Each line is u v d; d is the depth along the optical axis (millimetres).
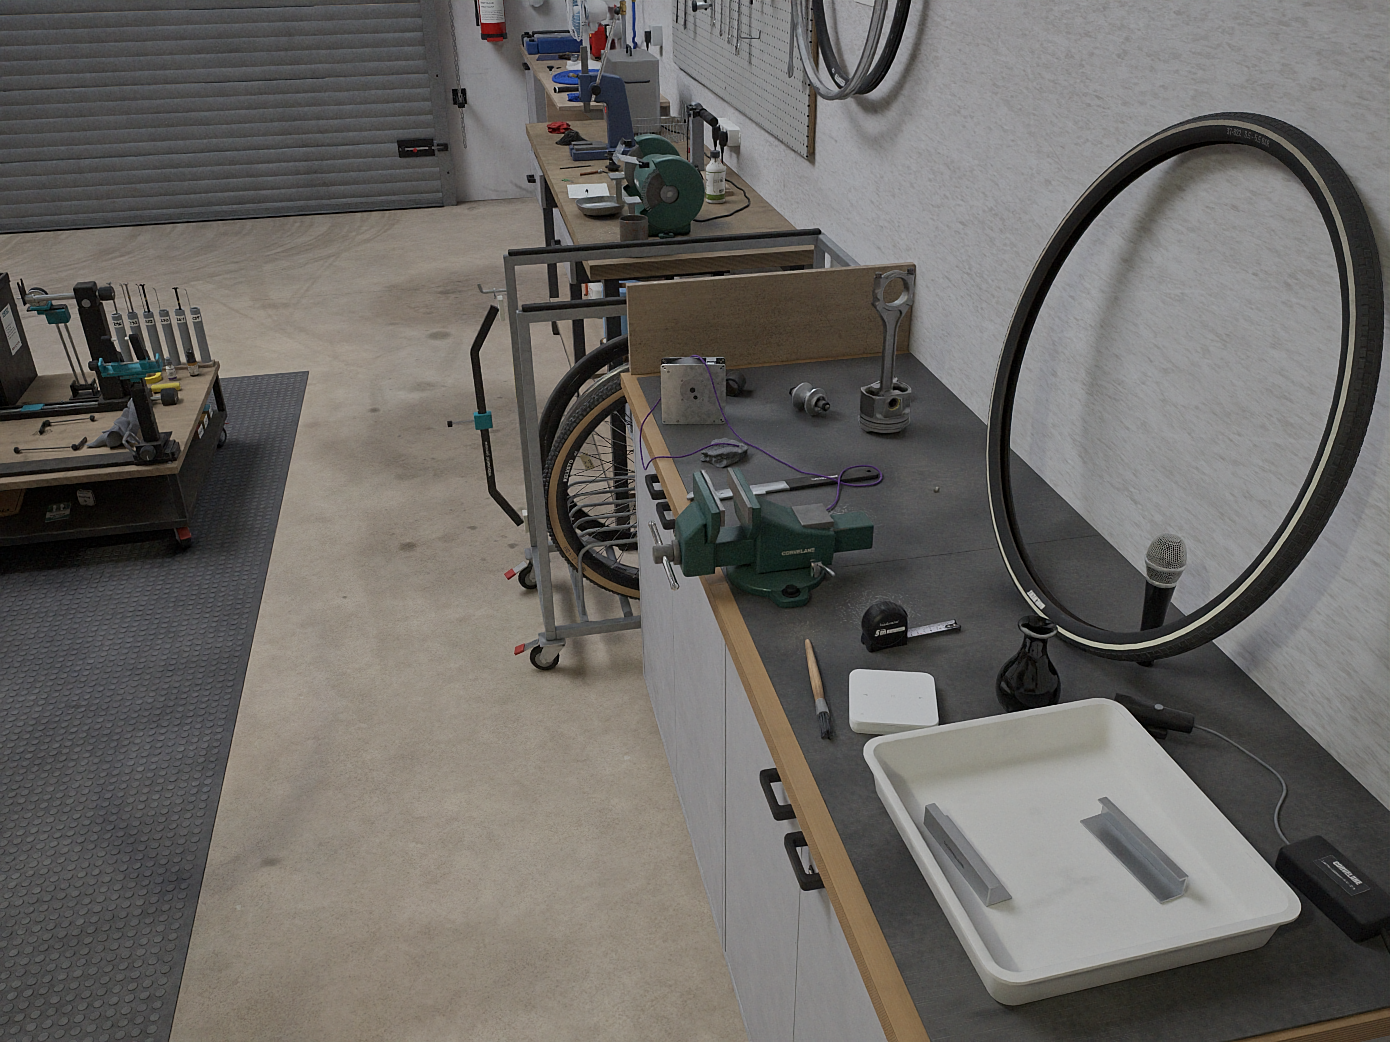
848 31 2702
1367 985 1090
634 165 3314
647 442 2174
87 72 6351
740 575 1703
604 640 3049
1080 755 1371
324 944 2189
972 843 1248
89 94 6390
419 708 2807
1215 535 1552
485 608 3187
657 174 3054
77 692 2868
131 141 6549
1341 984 1091
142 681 2907
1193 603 1618
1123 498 1765
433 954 2167
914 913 1170
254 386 4584
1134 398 1705
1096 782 1330
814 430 2184
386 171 6907
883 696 1446
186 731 2735
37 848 2408
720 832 1982
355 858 2380
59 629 3112
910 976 1104
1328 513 1191
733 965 2011
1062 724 1367
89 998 2085
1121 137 1663
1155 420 1659
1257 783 1332
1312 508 1191
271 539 3524
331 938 2201
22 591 3280
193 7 6318
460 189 7125
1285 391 1387
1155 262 1616
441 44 6716
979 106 2089
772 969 1680
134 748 2682
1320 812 1290
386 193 6964
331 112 6694
